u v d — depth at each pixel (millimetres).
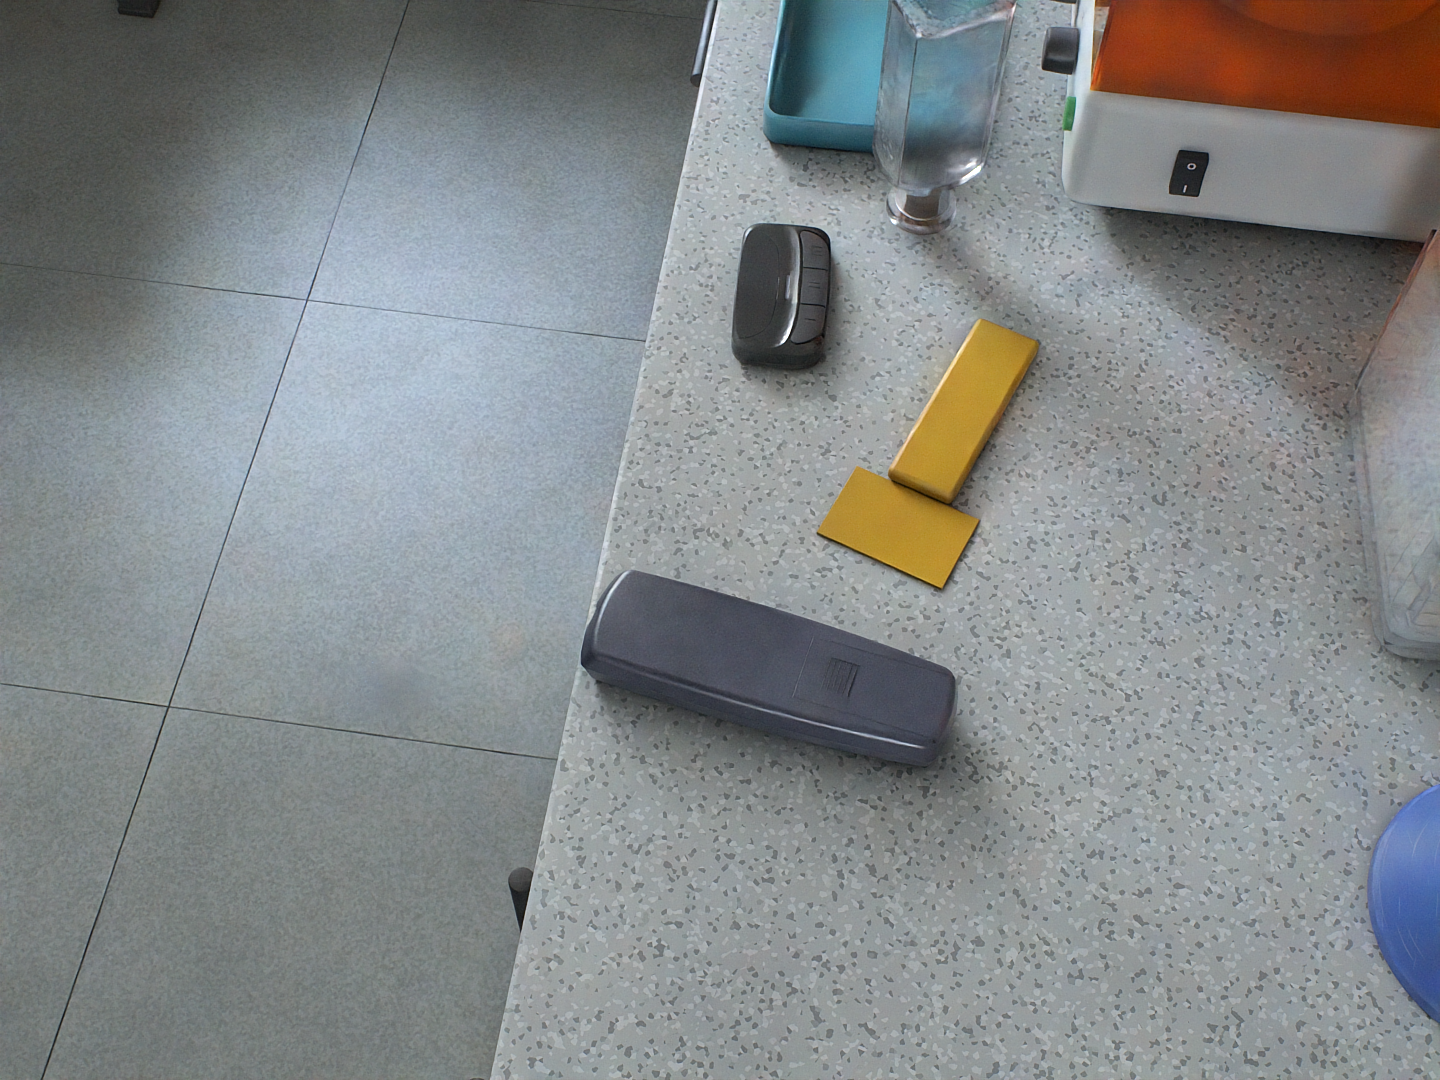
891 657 740
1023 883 714
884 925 704
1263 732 749
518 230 2049
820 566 789
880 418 831
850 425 829
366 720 1726
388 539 1832
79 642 1767
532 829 1669
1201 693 758
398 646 1768
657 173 2096
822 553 793
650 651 741
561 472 1876
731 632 746
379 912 1626
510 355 1956
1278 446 825
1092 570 789
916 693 732
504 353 1957
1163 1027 684
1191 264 881
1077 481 814
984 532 799
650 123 2137
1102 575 788
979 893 711
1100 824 727
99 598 1793
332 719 1726
